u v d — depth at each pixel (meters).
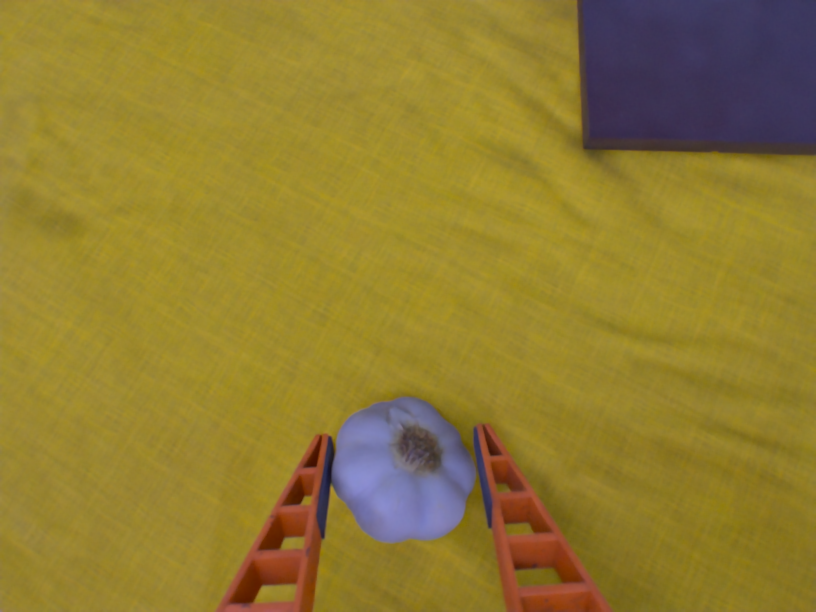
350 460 0.158
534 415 0.196
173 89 0.239
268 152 0.229
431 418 0.176
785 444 0.189
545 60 0.233
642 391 0.196
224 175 0.227
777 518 0.183
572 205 0.216
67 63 0.246
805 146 0.200
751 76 0.206
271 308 0.211
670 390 0.196
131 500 0.195
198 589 0.186
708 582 0.179
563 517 0.186
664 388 0.196
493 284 0.209
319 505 0.147
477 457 0.166
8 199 0.229
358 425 0.165
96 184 0.229
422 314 0.207
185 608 0.185
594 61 0.211
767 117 0.202
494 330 0.204
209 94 0.237
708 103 0.204
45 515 0.195
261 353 0.207
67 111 0.239
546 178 0.219
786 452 0.188
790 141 0.199
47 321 0.214
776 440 0.189
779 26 0.212
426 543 0.187
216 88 0.238
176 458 0.198
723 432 0.191
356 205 0.220
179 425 0.201
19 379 0.209
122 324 0.212
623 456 0.191
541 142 0.223
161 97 0.238
